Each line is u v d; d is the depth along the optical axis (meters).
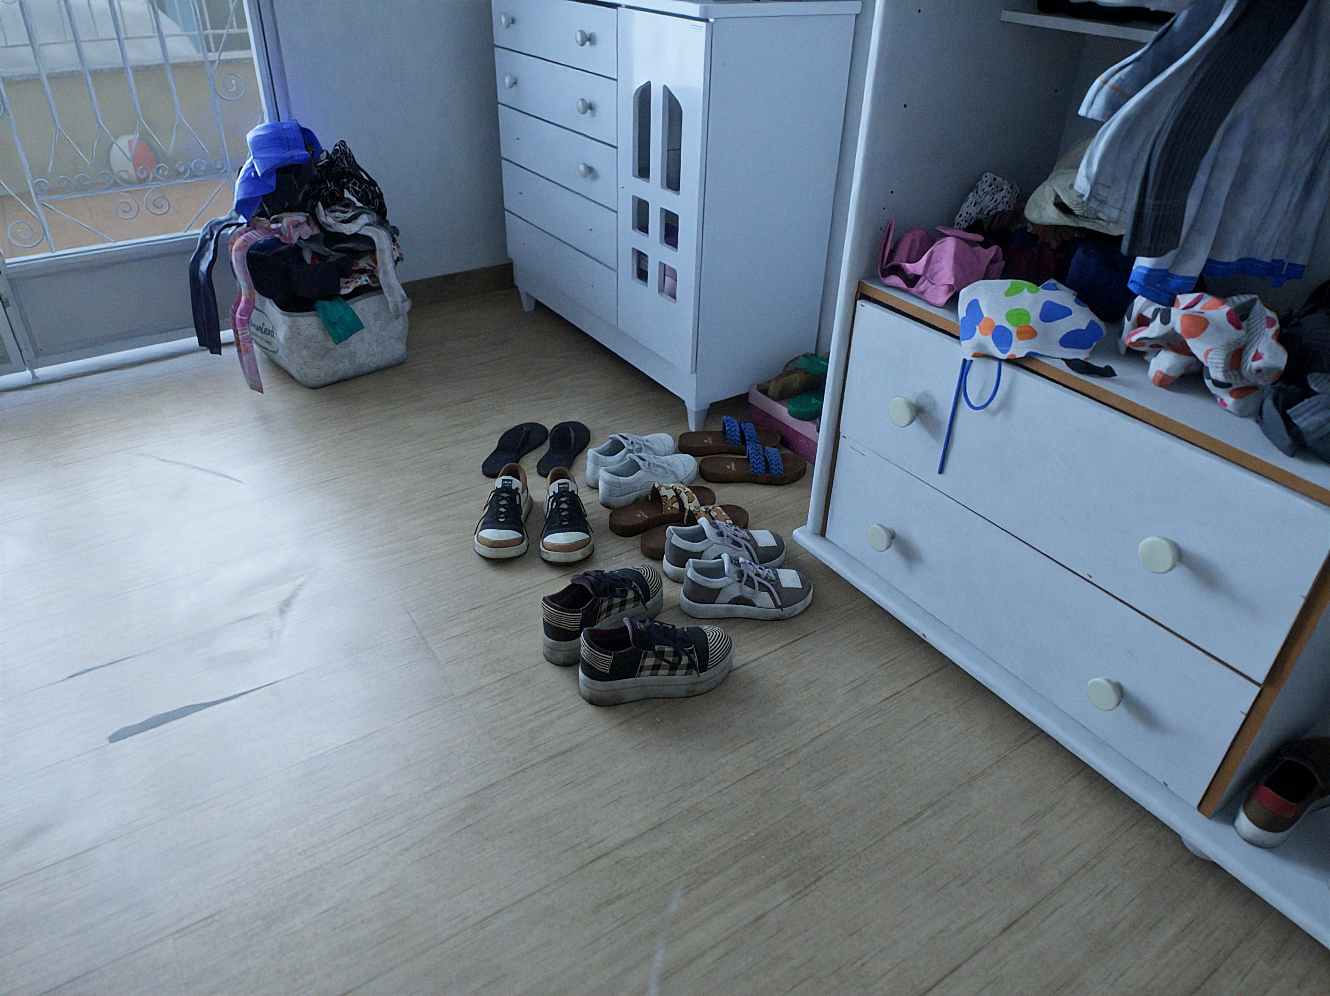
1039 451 1.269
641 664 1.446
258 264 2.208
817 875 1.224
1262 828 1.159
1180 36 1.064
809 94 1.925
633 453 2.032
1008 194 1.407
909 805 1.324
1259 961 1.129
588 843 1.256
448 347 2.611
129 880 1.181
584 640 1.421
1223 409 1.126
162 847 1.225
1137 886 1.218
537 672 1.532
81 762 1.339
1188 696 1.186
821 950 1.134
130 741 1.377
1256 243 1.190
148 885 1.176
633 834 1.271
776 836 1.274
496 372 2.483
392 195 2.661
